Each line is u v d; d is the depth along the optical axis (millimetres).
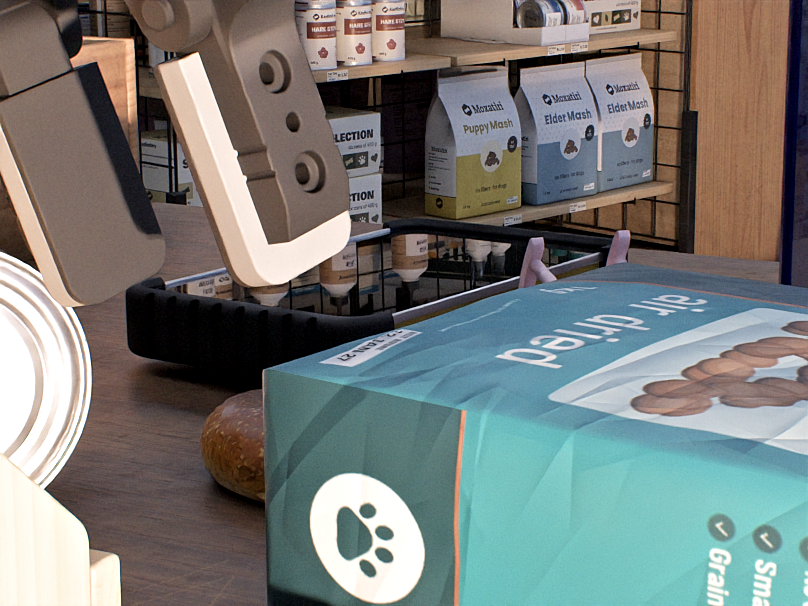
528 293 623
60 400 698
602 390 523
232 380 879
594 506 496
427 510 529
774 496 465
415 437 530
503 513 513
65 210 337
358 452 542
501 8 3960
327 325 820
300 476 559
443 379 540
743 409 501
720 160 4323
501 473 513
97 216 342
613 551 493
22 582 447
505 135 3904
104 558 477
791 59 942
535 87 3995
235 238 304
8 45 334
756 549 468
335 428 547
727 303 610
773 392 520
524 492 509
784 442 482
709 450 480
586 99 4069
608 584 496
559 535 503
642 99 4209
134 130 1208
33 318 687
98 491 731
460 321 600
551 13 3911
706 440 486
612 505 492
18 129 332
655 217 4322
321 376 552
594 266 964
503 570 517
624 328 577
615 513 492
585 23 3981
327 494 553
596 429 499
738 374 533
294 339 831
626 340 564
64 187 337
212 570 651
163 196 3386
